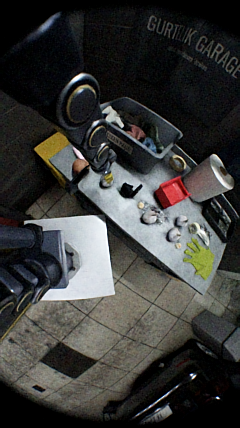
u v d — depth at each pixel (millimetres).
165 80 244
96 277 444
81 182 450
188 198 560
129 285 1194
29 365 550
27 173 809
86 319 983
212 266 498
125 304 1127
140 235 456
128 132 422
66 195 1267
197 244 502
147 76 287
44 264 209
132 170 518
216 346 711
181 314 1224
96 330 967
